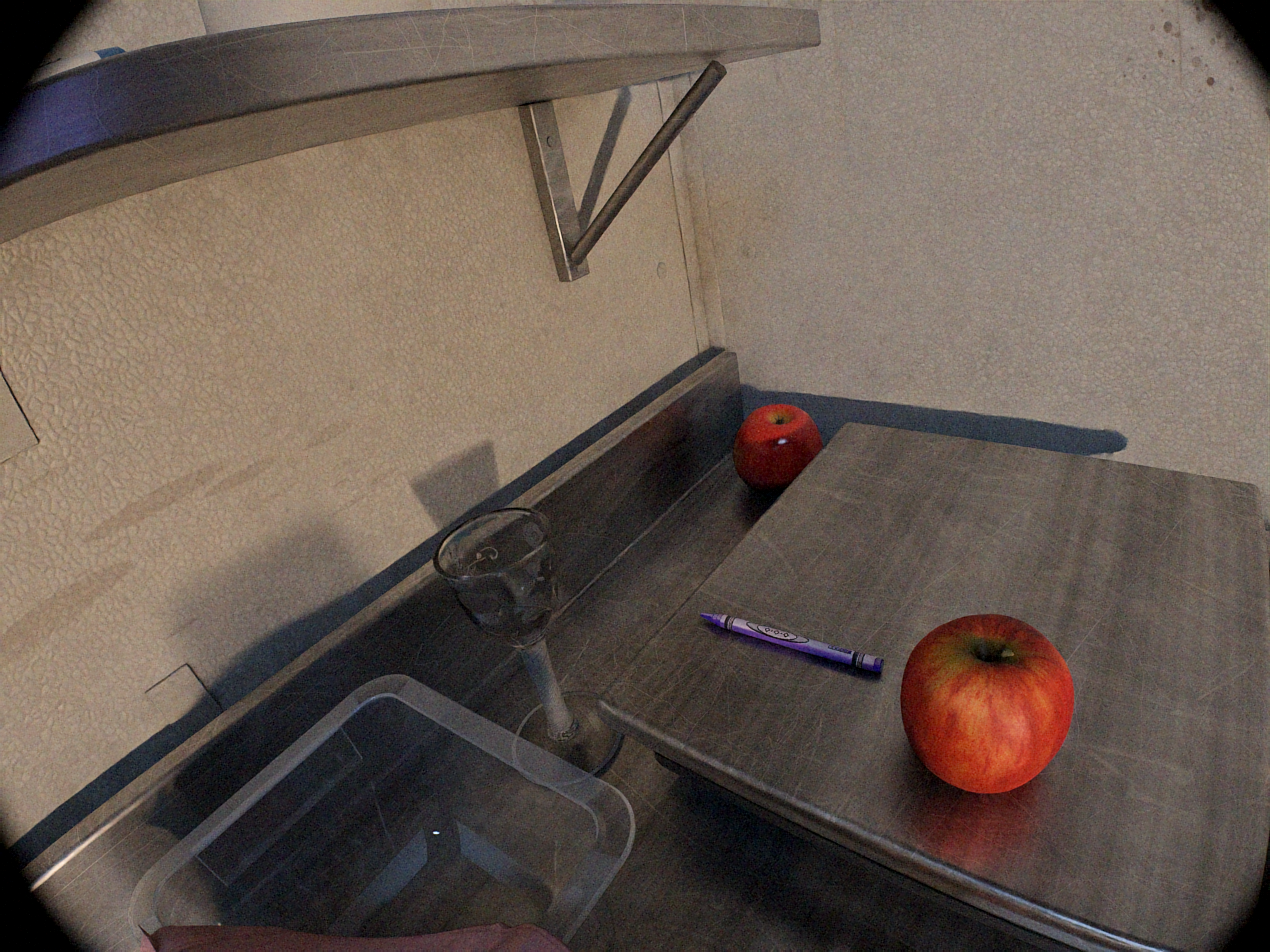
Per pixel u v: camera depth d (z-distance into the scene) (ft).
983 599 1.089
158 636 1.041
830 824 0.815
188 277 0.984
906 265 1.705
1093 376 1.553
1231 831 0.660
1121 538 1.144
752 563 1.289
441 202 1.332
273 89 0.508
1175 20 1.070
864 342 1.894
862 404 2.003
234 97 0.485
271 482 1.163
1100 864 0.682
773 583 1.226
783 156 1.750
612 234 1.760
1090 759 0.799
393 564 1.407
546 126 1.452
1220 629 0.918
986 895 0.696
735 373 2.116
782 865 0.999
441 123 1.291
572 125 1.571
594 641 1.526
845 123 1.605
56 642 0.909
